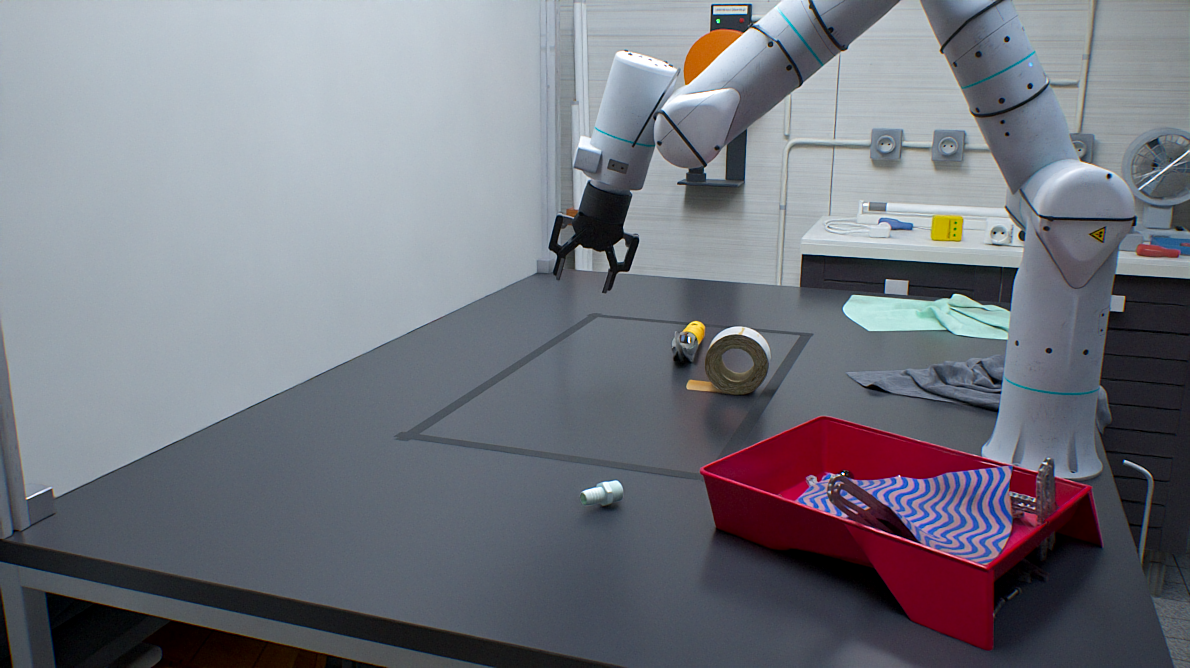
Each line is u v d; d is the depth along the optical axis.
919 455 1.353
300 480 1.409
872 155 3.005
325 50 1.810
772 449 1.362
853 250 2.686
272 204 1.711
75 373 1.358
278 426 1.615
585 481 1.412
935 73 2.939
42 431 1.317
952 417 1.678
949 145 2.930
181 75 1.489
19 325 1.270
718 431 1.607
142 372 1.471
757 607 1.089
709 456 1.505
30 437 1.301
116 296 1.412
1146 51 2.758
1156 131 2.669
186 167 1.516
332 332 1.910
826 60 1.401
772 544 1.213
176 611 1.174
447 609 1.081
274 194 1.714
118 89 1.383
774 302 2.473
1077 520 1.242
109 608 1.612
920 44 2.934
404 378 1.863
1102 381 2.585
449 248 2.315
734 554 1.206
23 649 1.278
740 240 3.236
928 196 3.024
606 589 1.124
